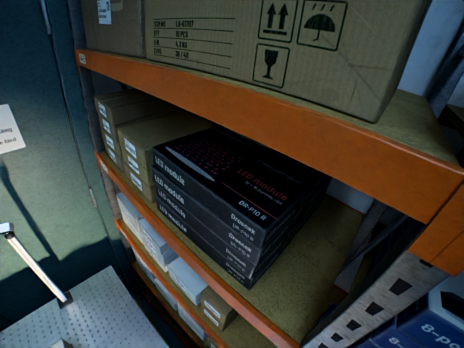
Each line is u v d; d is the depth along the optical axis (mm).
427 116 251
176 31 303
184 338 1223
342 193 696
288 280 453
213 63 278
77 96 740
